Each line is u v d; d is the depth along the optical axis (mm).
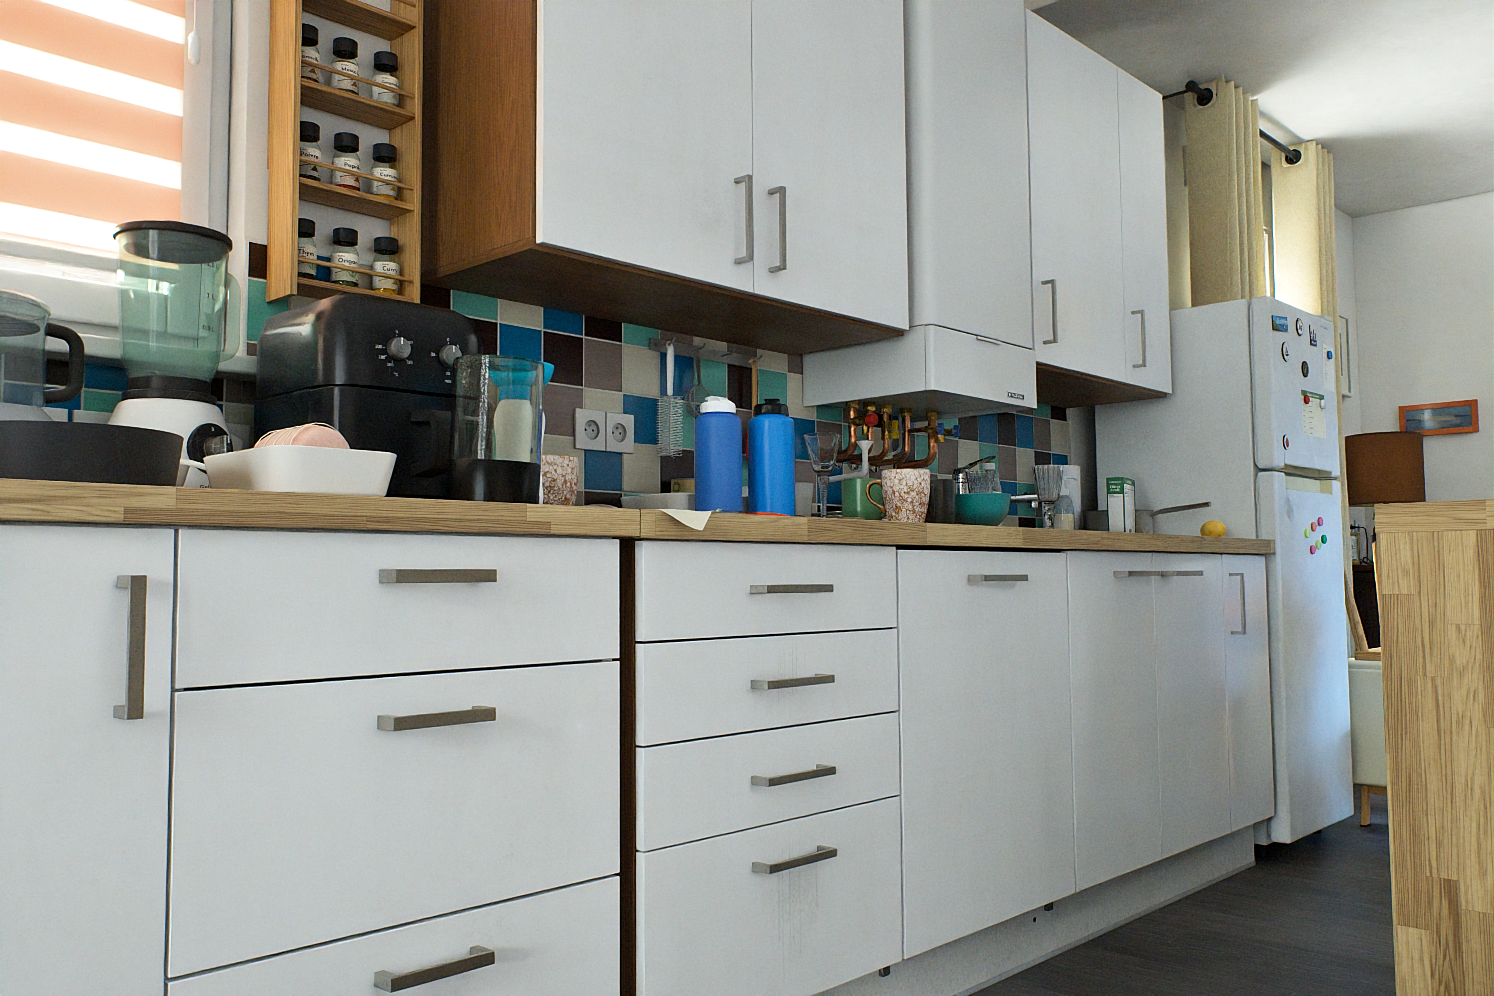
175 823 1243
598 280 2158
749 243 2239
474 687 1510
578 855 1613
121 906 1202
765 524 1884
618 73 2075
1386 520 1725
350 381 1681
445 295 2205
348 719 1387
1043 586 2521
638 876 1702
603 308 2380
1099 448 3822
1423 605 1688
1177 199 4549
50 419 1475
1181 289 4533
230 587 1297
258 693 1313
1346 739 3755
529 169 1957
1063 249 3173
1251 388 3518
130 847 1211
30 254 1725
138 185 1842
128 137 1835
